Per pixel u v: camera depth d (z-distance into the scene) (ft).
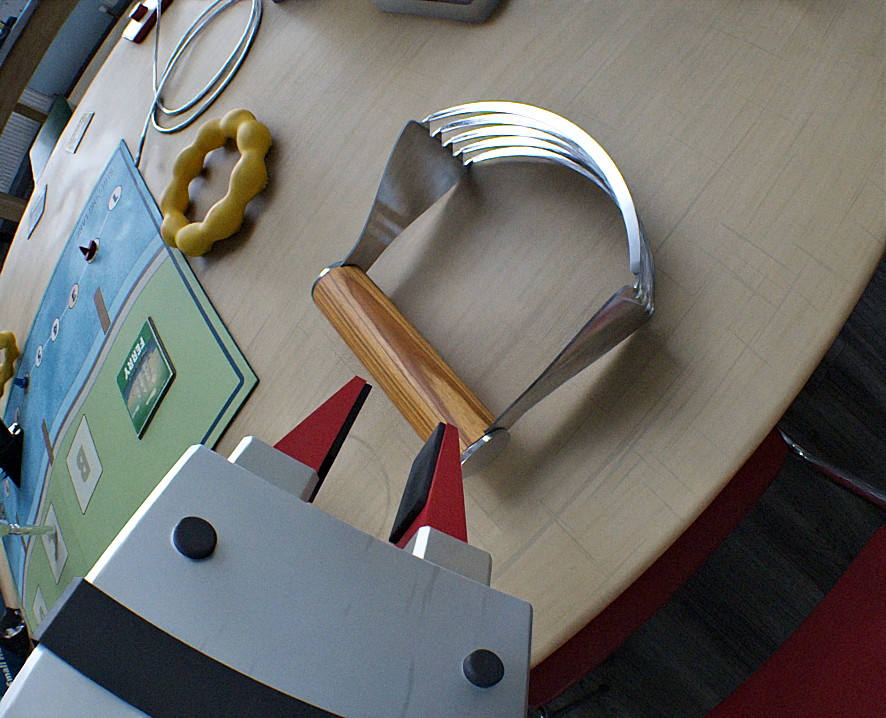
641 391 0.607
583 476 0.624
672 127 0.629
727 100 0.592
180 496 0.214
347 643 0.196
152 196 1.249
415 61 0.868
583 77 0.704
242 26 1.226
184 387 1.010
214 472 0.236
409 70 0.870
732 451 0.542
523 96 0.748
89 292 1.348
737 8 0.589
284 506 0.242
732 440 0.544
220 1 1.325
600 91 0.687
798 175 0.536
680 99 0.626
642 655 2.599
